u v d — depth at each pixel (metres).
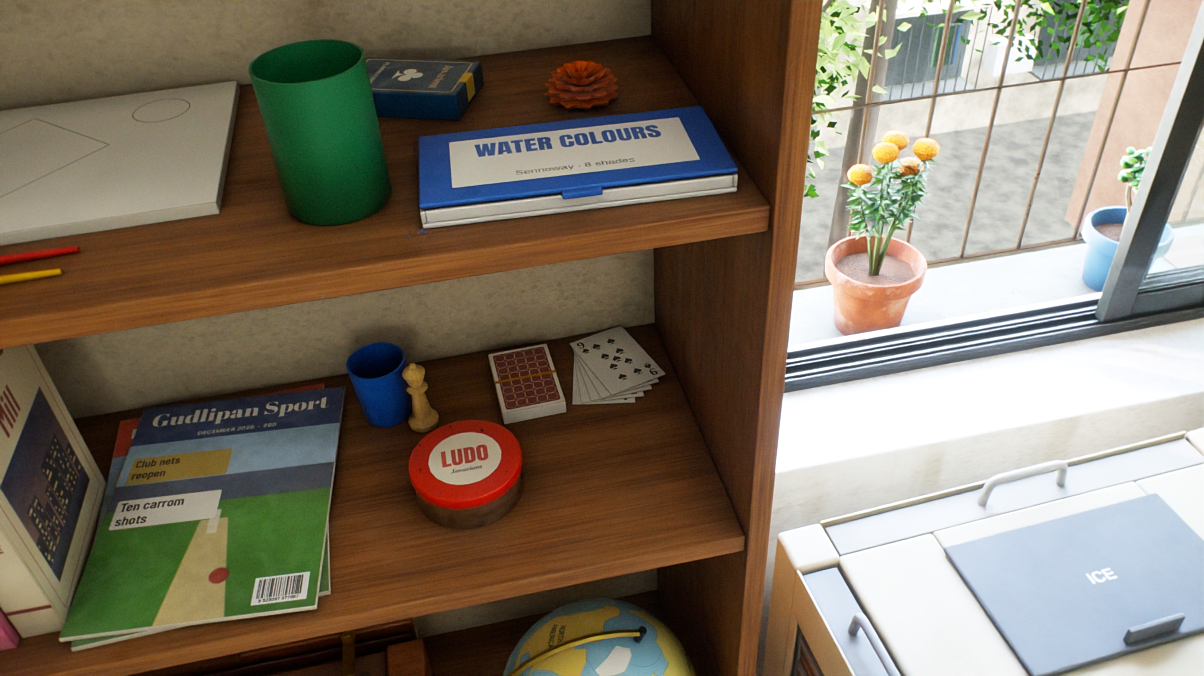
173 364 0.883
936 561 0.994
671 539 0.753
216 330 0.871
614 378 0.900
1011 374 1.292
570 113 0.676
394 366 0.877
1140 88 2.882
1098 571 0.966
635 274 0.932
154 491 0.806
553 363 0.929
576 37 0.776
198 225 0.576
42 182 0.611
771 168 0.556
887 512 1.056
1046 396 1.255
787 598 1.040
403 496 0.801
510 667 0.919
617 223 0.558
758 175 0.581
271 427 0.862
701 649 1.014
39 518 0.694
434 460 0.781
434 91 0.668
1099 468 1.094
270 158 0.641
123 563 0.747
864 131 1.486
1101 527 1.010
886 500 1.247
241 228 0.571
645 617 0.931
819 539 1.023
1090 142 3.141
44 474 0.712
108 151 0.641
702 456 0.822
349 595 0.724
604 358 0.924
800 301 1.608
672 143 0.596
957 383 1.282
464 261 0.545
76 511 0.756
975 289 1.613
